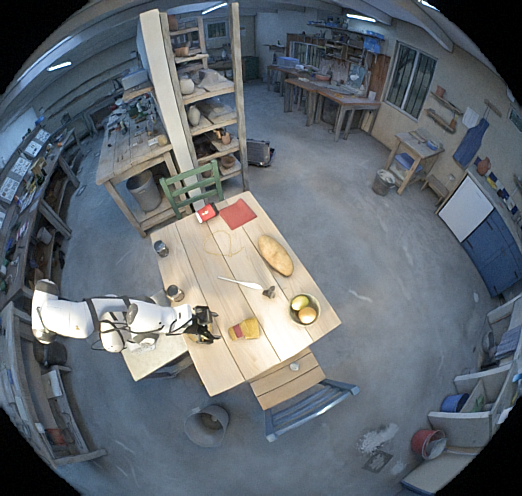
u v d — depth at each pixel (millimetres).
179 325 572
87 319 441
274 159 2639
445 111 1559
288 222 2096
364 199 2271
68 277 1795
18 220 1297
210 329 847
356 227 2060
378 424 1092
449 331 1411
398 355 1387
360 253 1903
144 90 967
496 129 872
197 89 1286
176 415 1206
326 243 1966
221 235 1125
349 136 3055
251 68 4581
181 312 590
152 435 1080
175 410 1228
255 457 1036
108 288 1745
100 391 1219
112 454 871
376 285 1730
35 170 1655
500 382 479
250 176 2462
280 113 3456
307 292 956
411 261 1840
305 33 2679
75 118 3004
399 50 1540
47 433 473
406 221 2109
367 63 2102
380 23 1318
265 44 3728
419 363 1314
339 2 943
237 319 899
